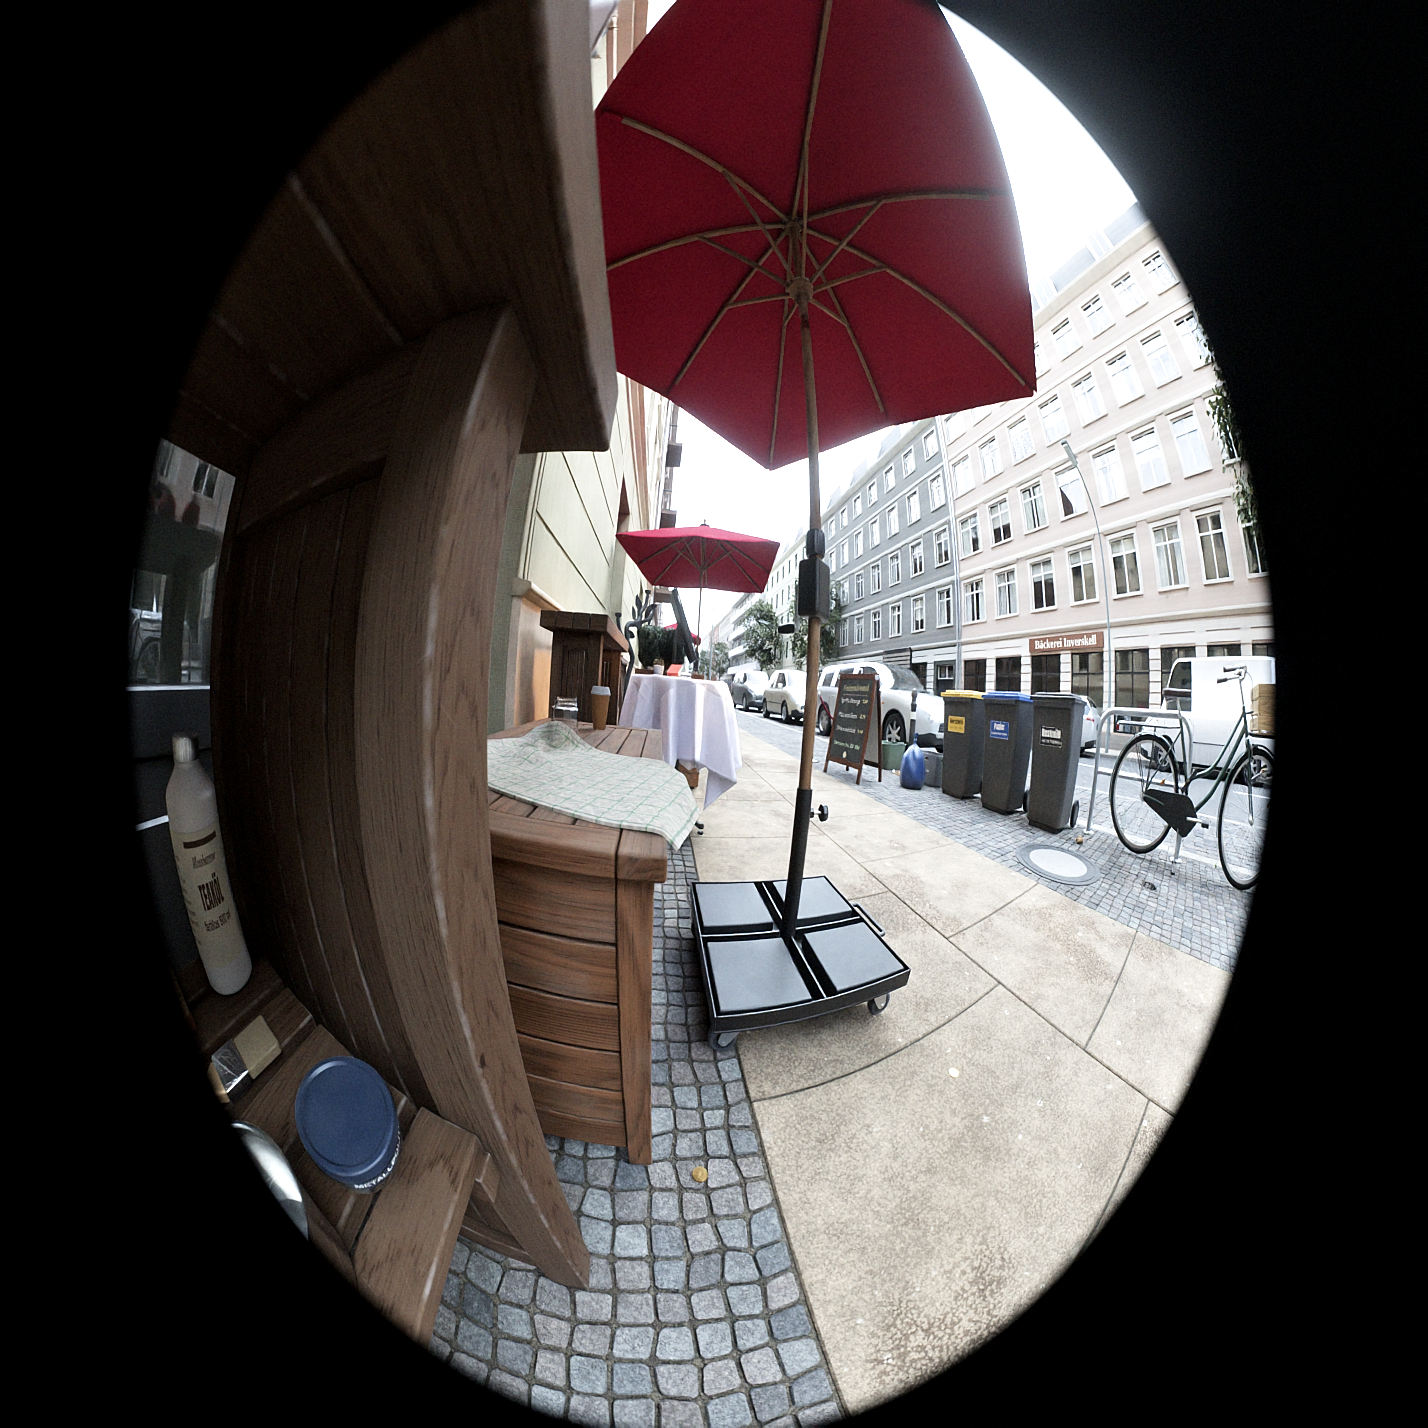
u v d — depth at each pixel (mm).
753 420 1840
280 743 102
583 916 344
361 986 112
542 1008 335
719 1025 577
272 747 100
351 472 103
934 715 4687
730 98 305
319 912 107
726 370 1535
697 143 477
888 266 836
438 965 106
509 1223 102
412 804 105
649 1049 349
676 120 377
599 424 222
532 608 1410
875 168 429
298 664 107
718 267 1064
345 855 115
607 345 187
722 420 1795
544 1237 106
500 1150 106
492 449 133
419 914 105
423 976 104
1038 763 1762
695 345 1396
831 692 7926
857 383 1407
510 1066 144
